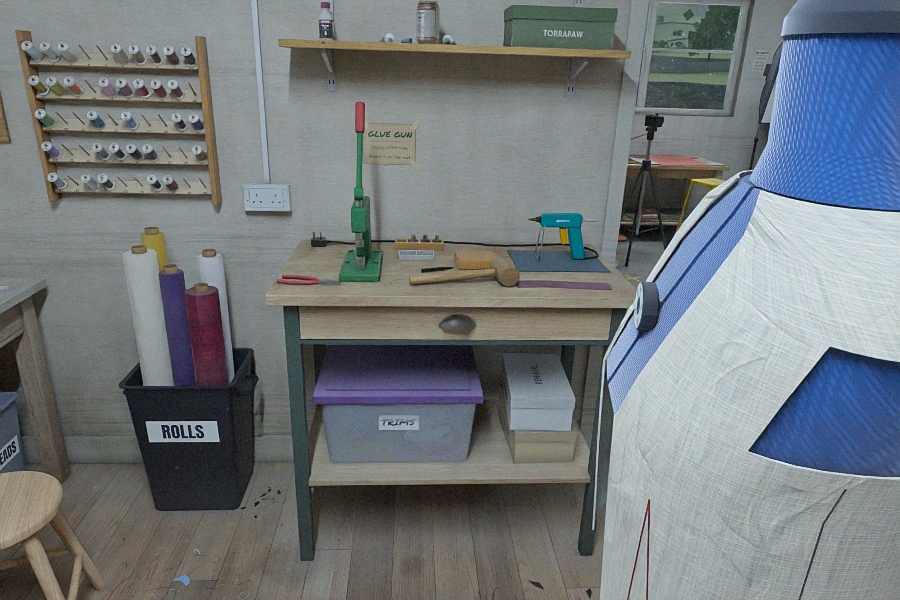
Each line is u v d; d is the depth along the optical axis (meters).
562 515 2.167
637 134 6.007
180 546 1.975
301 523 1.880
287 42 1.712
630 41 1.937
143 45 1.875
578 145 2.055
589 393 2.378
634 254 5.347
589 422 2.424
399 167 2.047
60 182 1.950
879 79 0.394
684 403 0.421
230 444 2.033
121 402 2.293
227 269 2.136
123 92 1.867
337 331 1.663
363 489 2.268
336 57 1.917
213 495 2.109
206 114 1.908
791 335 0.360
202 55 1.849
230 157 2.005
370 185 2.063
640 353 0.506
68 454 2.341
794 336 0.359
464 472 1.891
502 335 1.695
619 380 0.523
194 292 1.895
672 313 0.485
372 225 2.111
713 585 0.424
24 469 2.200
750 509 0.393
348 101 1.965
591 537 1.963
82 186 1.980
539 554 1.989
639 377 0.477
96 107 1.929
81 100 1.886
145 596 1.787
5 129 1.922
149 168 2.003
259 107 1.941
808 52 0.415
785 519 0.387
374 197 2.077
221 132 1.976
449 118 2.001
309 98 1.955
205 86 1.880
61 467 2.236
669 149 6.076
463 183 2.078
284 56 1.908
